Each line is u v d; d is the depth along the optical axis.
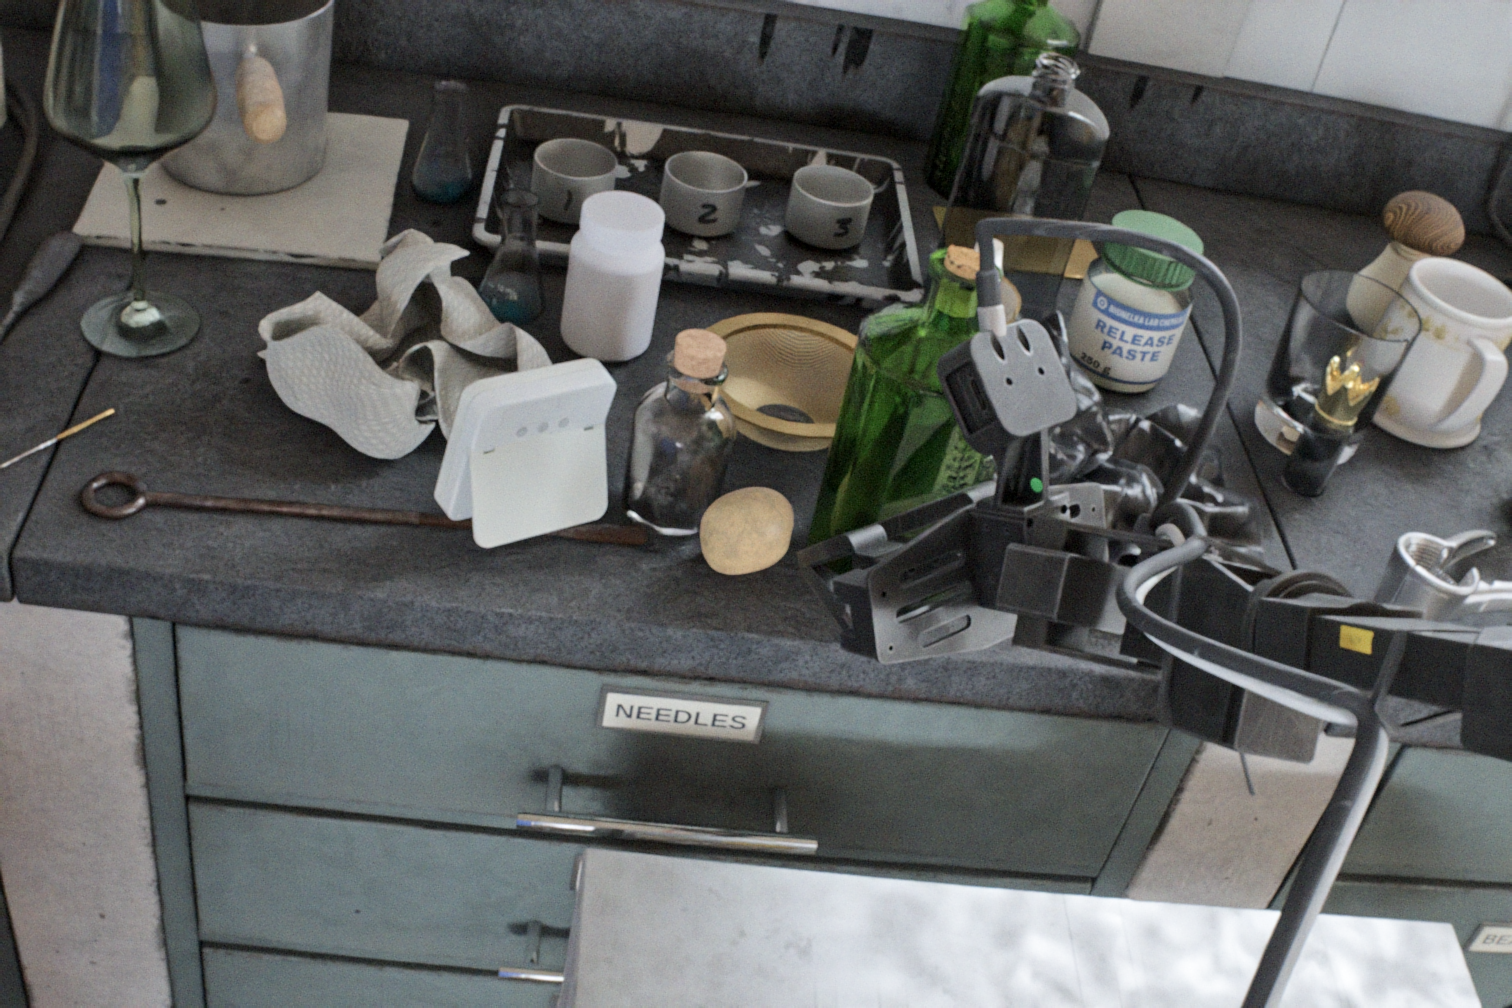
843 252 1.198
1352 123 1.355
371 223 1.112
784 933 0.834
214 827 1.011
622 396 1.025
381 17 1.275
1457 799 1.032
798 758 0.983
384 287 0.982
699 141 1.260
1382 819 1.041
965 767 0.993
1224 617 0.608
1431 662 0.479
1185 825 1.042
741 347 1.087
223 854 1.027
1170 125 1.355
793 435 0.961
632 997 0.790
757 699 0.951
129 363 0.969
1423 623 0.533
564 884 1.052
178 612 0.861
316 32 1.070
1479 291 1.148
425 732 0.961
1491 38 1.339
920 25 1.317
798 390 1.053
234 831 1.013
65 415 0.924
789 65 1.314
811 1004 0.804
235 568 0.856
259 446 0.932
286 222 1.097
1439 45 1.343
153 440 0.921
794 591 0.917
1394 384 1.136
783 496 0.978
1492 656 0.404
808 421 1.038
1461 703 0.464
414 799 0.997
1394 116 1.363
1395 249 1.202
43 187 1.098
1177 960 0.861
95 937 1.088
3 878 1.048
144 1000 1.135
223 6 1.139
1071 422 0.983
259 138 0.919
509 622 0.872
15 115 1.150
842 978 0.819
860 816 1.018
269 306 1.035
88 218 1.064
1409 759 1.005
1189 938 0.873
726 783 0.995
